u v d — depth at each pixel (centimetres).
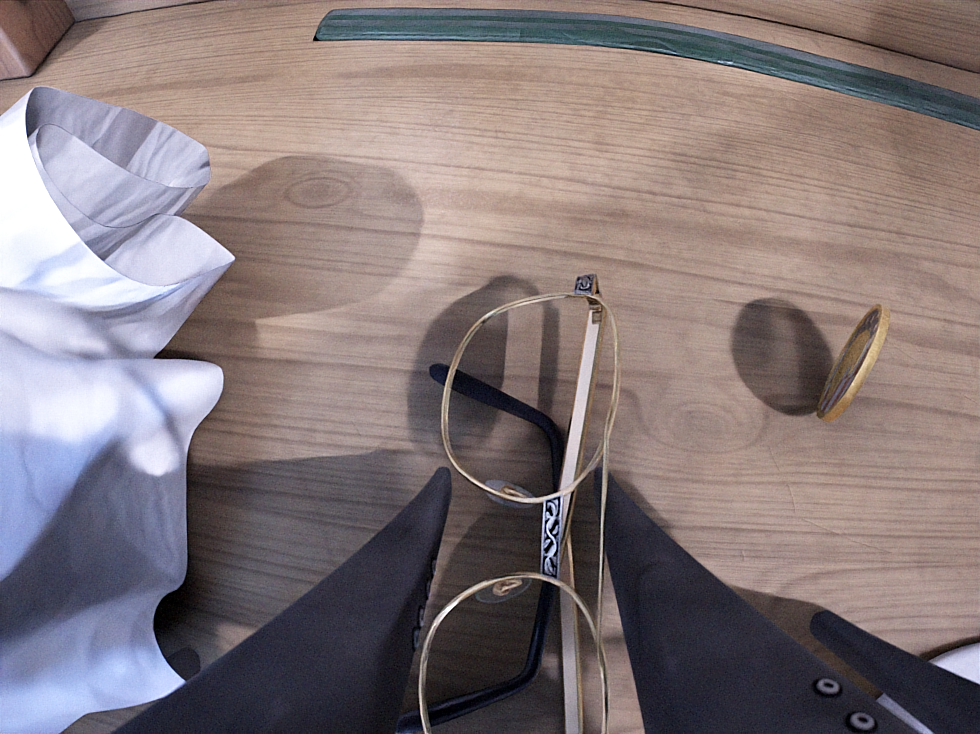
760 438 19.1
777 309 21.2
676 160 24.3
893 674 10.1
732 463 18.8
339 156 24.7
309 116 25.9
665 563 11.4
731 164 24.2
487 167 24.2
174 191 17.6
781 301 21.3
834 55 28.0
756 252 22.2
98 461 16.0
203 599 17.2
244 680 7.8
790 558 17.4
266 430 19.6
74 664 11.9
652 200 23.3
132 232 17.6
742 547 17.6
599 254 22.2
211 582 17.4
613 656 16.4
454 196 23.5
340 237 22.8
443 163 24.3
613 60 27.2
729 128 25.2
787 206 23.2
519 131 25.0
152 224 18.2
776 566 17.3
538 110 25.6
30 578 15.4
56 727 13.8
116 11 31.3
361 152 24.7
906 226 22.9
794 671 7.8
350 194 23.7
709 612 9.6
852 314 21.0
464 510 18.4
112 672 12.1
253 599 17.2
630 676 16.2
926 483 18.2
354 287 21.8
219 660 8.4
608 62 27.1
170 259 19.7
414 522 13.5
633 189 23.6
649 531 12.9
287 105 26.3
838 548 17.4
